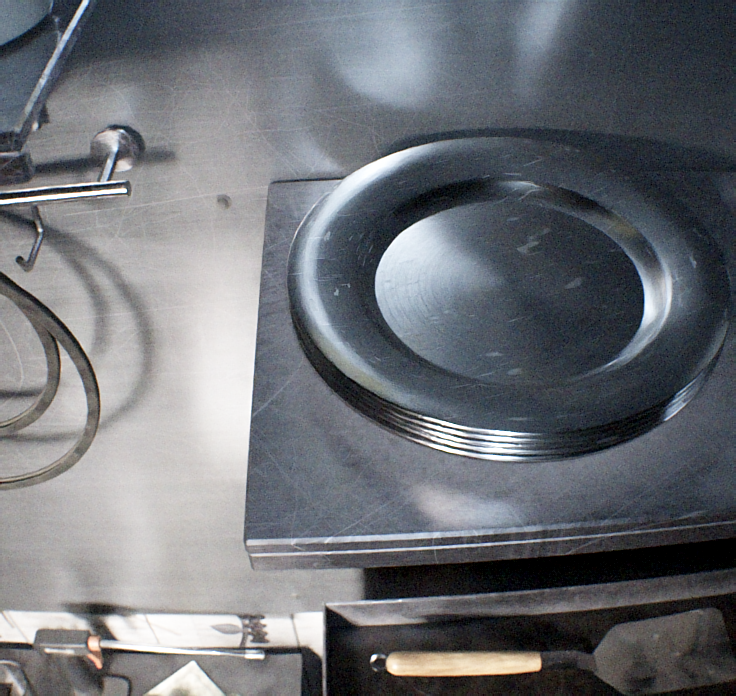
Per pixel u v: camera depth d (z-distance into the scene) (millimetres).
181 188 653
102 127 611
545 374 480
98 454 869
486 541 444
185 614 1104
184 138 622
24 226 669
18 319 738
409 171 588
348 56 582
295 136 625
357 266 533
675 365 460
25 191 577
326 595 1075
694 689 881
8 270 699
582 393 453
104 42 564
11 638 1171
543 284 530
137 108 602
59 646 988
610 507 444
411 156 596
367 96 604
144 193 654
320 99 605
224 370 790
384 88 600
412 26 567
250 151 633
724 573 929
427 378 465
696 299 496
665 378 453
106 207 661
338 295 510
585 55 583
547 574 1061
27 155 392
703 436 472
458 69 591
